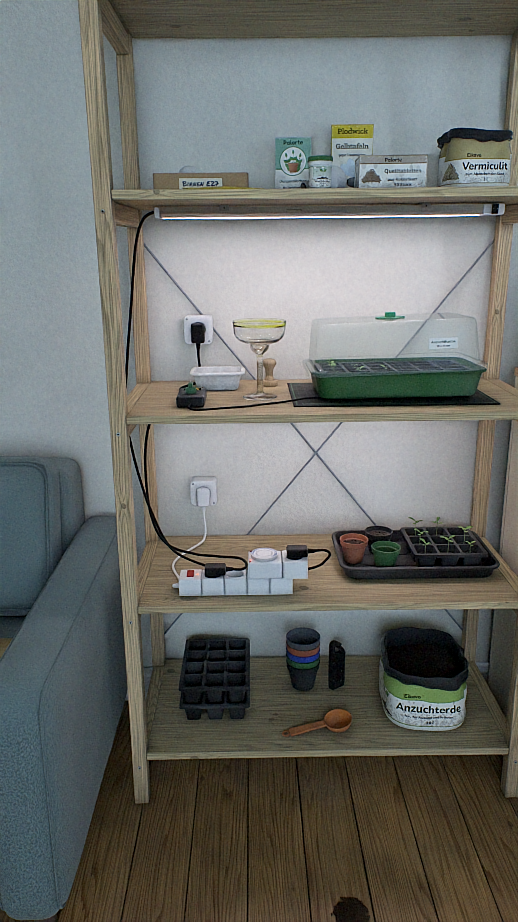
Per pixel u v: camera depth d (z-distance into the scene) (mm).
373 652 2092
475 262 1768
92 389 1860
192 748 1696
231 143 1699
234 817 1677
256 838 1618
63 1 1613
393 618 2062
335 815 1681
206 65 1653
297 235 1760
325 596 1612
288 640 1873
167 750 1691
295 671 1880
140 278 1730
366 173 1388
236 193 1336
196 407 1525
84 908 1457
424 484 1948
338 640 2079
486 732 1745
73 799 1290
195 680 1812
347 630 2071
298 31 1574
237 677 1812
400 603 1581
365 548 1858
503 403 1536
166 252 1766
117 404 1445
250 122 1687
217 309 1807
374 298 1806
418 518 1976
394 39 1644
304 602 1585
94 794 1463
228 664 1861
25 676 1186
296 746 1700
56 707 1196
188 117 1682
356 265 1782
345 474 1936
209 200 1368
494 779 1791
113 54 1644
